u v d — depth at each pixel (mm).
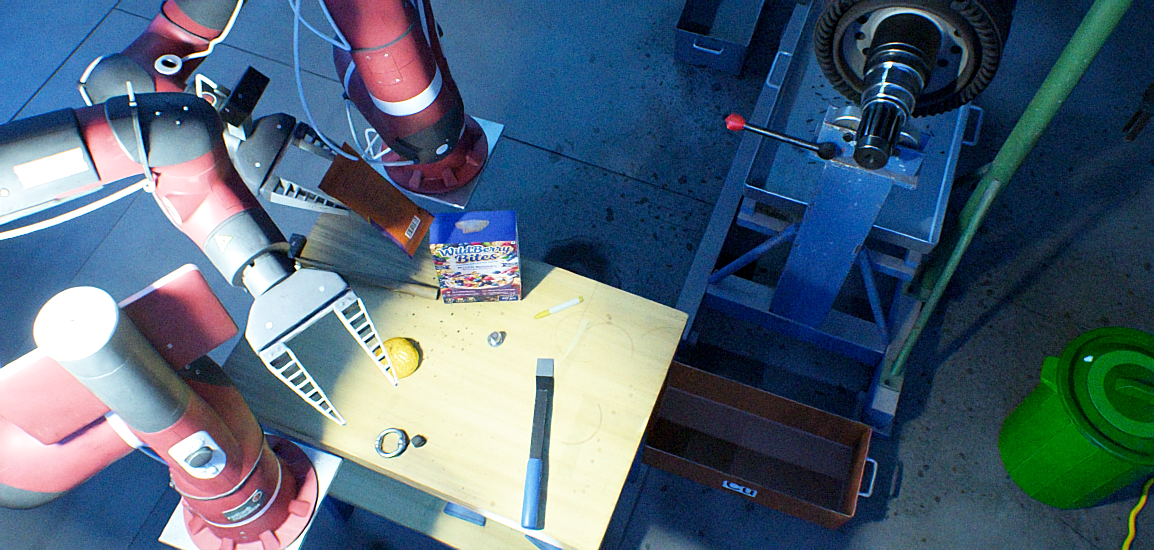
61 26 3108
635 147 2851
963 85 1793
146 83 1236
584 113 2919
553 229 2701
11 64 3023
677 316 1652
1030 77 2993
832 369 2477
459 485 1498
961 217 2182
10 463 1116
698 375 2346
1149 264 2640
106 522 2273
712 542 2248
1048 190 2769
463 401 1571
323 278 1059
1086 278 2617
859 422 2253
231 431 1259
